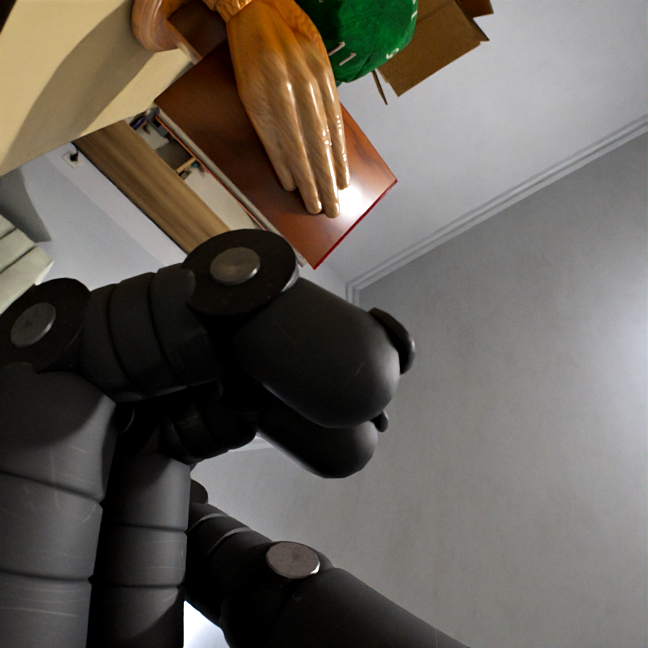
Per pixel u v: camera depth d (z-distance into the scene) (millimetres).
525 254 2259
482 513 1443
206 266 54
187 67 415
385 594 1461
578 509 1179
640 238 1677
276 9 204
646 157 1947
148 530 57
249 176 278
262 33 204
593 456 1264
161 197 1523
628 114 2101
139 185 1484
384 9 264
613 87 1993
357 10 258
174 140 2012
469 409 1843
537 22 1808
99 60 219
